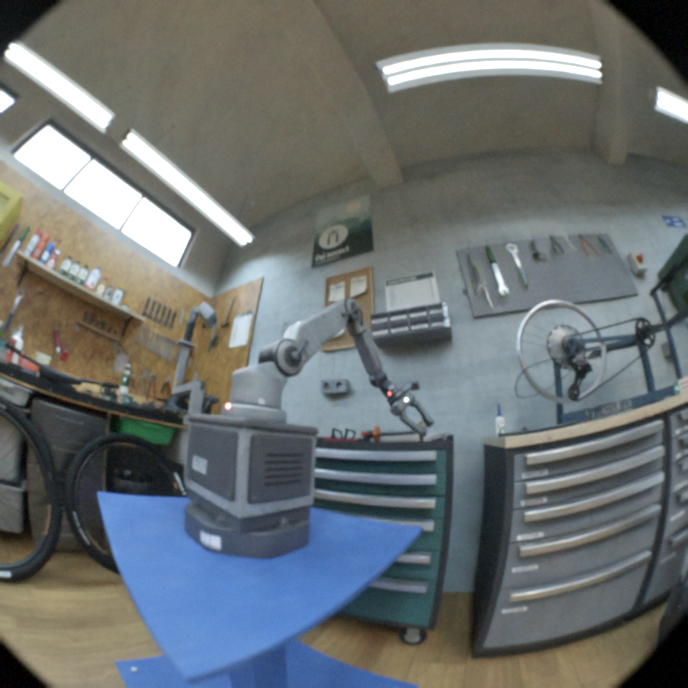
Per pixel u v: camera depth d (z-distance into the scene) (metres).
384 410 1.228
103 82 0.588
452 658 0.297
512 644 0.223
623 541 0.204
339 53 0.771
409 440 0.880
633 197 0.691
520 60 0.450
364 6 0.504
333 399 1.381
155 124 1.205
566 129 0.921
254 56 0.861
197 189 1.566
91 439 0.736
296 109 1.334
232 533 0.273
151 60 0.629
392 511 0.635
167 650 0.059
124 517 0.263
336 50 0.751
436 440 0.701
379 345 1.314
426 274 1.367
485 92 0.960
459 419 1.042
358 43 0.798
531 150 1.248
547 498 0.402
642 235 0.655
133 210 1.603
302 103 1.285
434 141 1.508
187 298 2.122
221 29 0.585
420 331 1.127
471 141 1.418
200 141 1.496
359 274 1.582
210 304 2.342
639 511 0.210
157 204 1.849
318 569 0.254
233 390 0.422
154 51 0.565
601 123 0.615
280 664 0.227
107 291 1.336
